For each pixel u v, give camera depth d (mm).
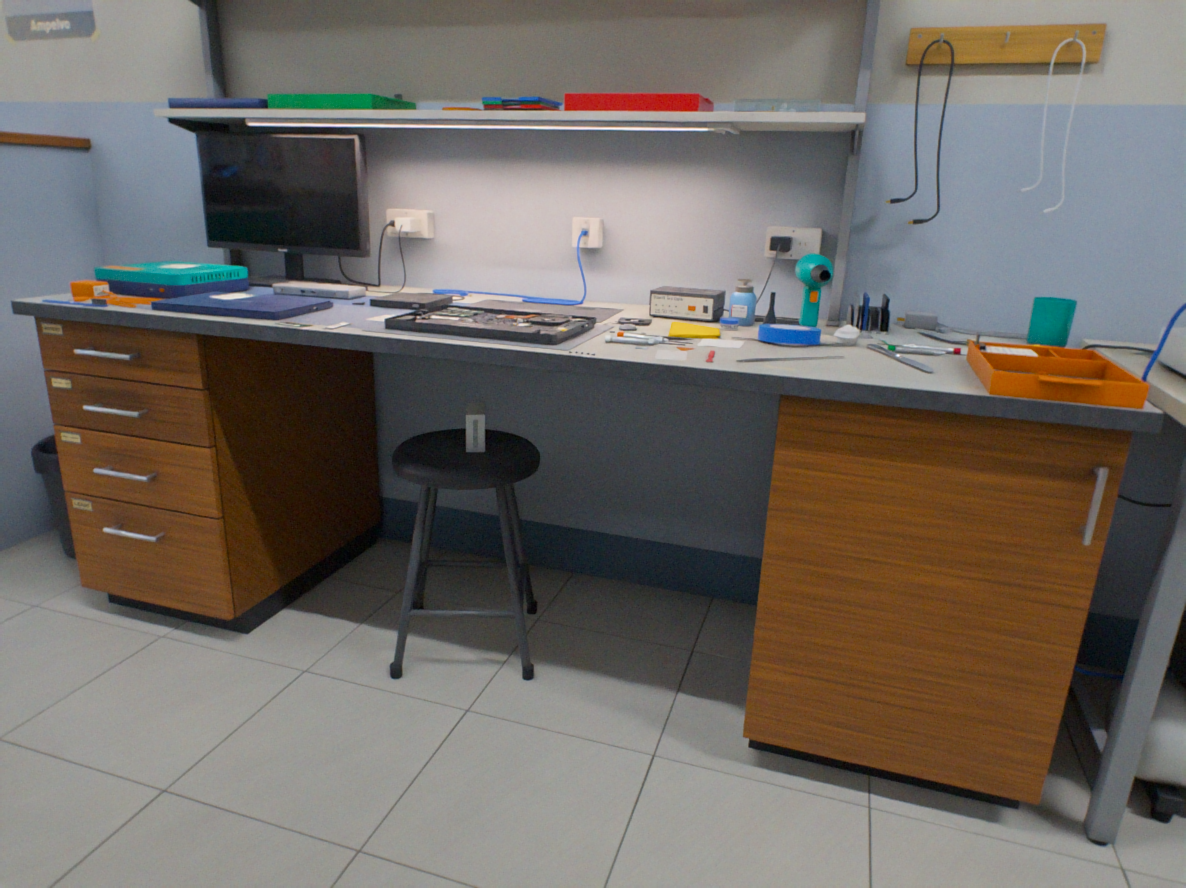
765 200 1870
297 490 2040
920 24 1678
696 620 2081
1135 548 1833
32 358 2342
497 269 2126
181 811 1396
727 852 1349
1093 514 1187
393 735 1606
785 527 1380
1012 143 1686
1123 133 1622
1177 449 1751
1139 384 1133
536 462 1762
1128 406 1145
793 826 1410
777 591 1417
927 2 1663
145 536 1822
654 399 2092
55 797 1416
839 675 1426
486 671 1830
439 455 1722
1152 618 1256
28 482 2379
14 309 1756
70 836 1334
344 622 2012
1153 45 1568
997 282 1768
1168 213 1637
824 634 1413
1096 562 1239
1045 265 1731
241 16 2150
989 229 1744
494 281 2138
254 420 1855
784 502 1368
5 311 2249
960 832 1410
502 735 1618
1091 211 1677
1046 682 1315
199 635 1933
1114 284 1701
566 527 2281
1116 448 1186
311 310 1722
